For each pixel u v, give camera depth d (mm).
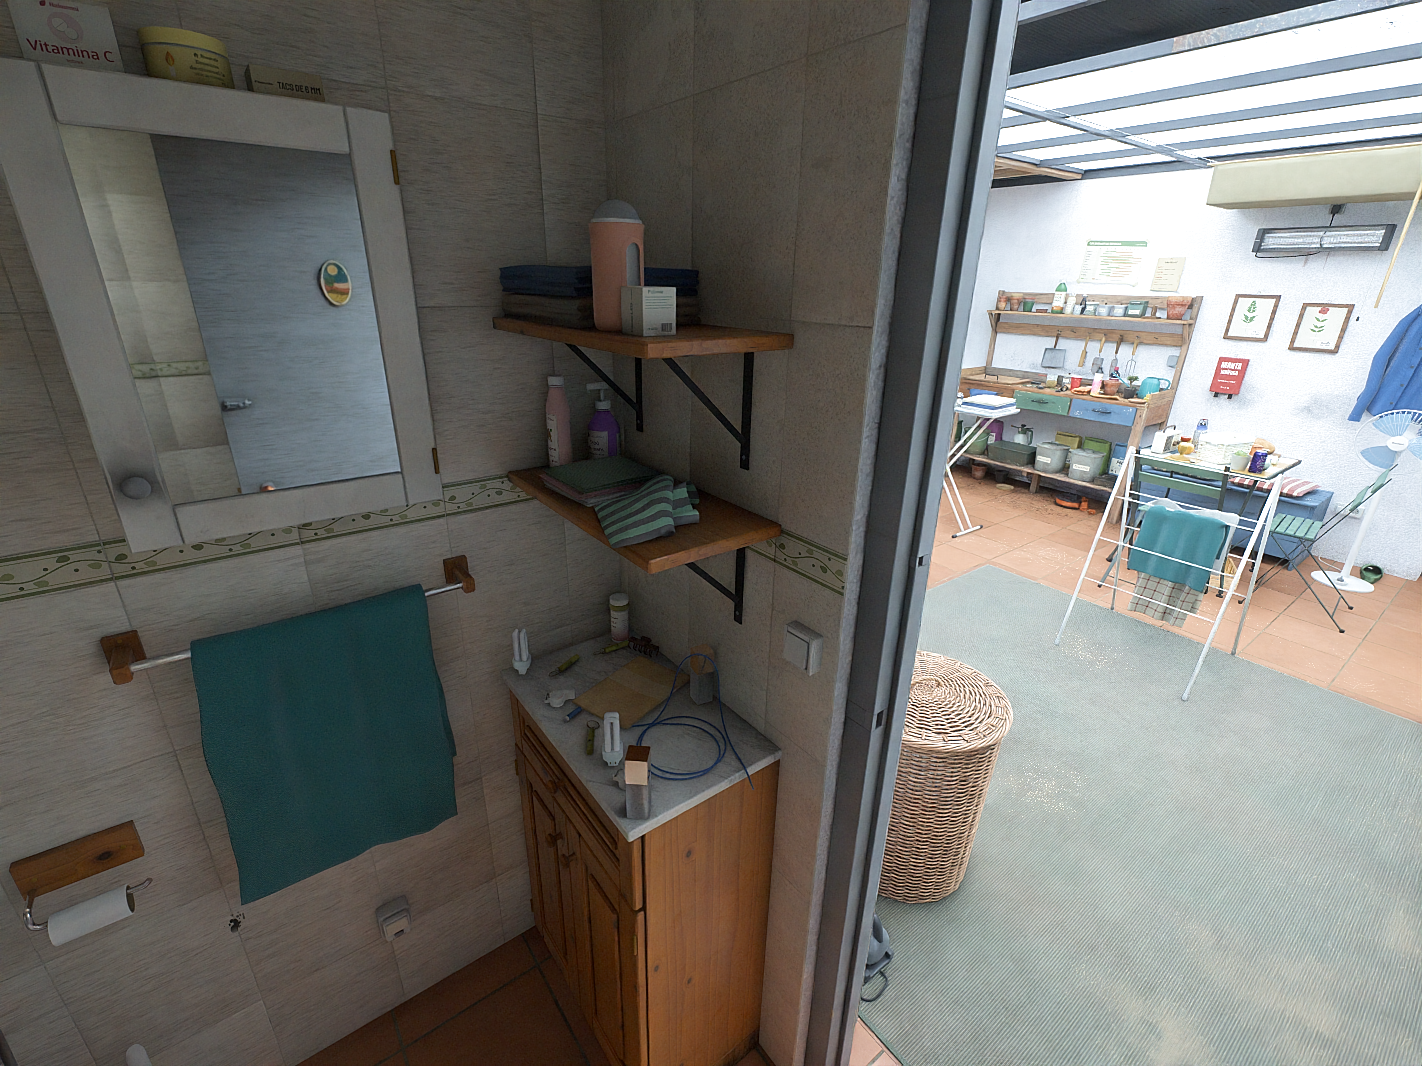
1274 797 2245
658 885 1090
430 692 1272
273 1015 1377
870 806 1122
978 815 1806
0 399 863
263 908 1292
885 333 858
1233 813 2175
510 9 1078
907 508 910
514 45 1098
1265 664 3038
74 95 723
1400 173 3308
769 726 1206
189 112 782
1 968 1058
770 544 1092
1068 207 5016
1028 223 5274
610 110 1206
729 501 1161
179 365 853
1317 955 1718
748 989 1390
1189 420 4673
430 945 1572
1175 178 4450
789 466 1016
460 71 1062
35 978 1091
